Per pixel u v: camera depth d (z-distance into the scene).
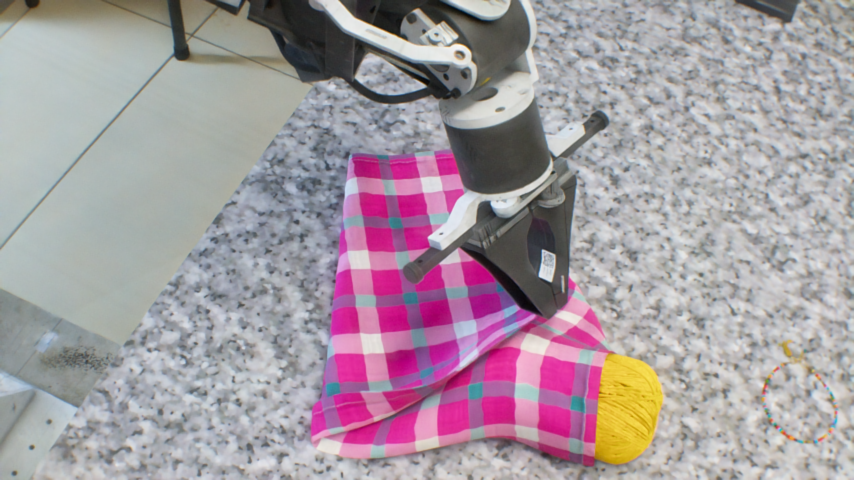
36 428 1.093
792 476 0.833
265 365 0.883
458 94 0.673
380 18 0.708
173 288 0.921
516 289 0.783
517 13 0.665
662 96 1.046
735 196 0.982
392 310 0.909
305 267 0.934
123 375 0.876
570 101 1.039
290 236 0.951
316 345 0.894
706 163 1.002
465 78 0.658
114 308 1.754
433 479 0.832
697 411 0.864
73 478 0.827
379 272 0.925
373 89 1.043
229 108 1.984
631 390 0.794
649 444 0.849
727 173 0.996
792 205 0.978
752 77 1.064
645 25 1.099
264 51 2.062
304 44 0.694
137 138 1.945
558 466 0.838
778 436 0.852
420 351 0.888
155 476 0.830
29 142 1.939
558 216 0.755
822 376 0.882
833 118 1.037
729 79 1.061
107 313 1.749
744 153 1.010
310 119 1.022
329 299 0.917
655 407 0.800
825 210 0.975
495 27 0.657
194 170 1.907
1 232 1.832
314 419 0.844
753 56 1.080
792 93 1.054
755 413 0.863
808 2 1.128
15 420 1.094
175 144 1.938
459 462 0.840
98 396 0.865
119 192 1.880
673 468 0.837
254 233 0.952
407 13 0.694
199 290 0.920
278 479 0.830
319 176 0.986
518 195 0.710
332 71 0.696
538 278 0.758
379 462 0.839
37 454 1.078
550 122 1.025
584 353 0.805
